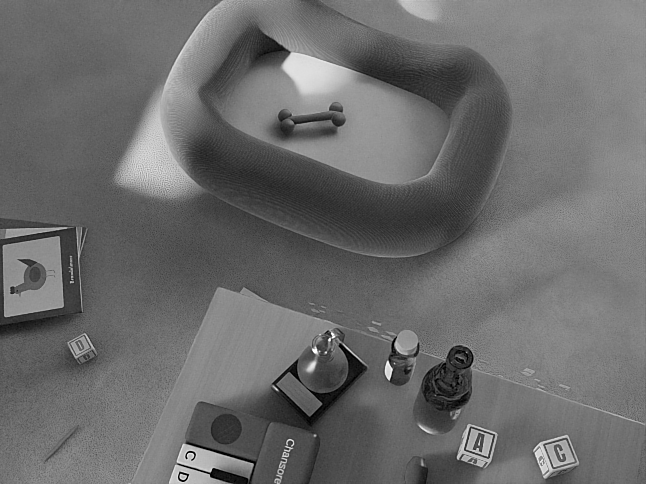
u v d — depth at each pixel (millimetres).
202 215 1854
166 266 1795
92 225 1840
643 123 1977
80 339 1675
